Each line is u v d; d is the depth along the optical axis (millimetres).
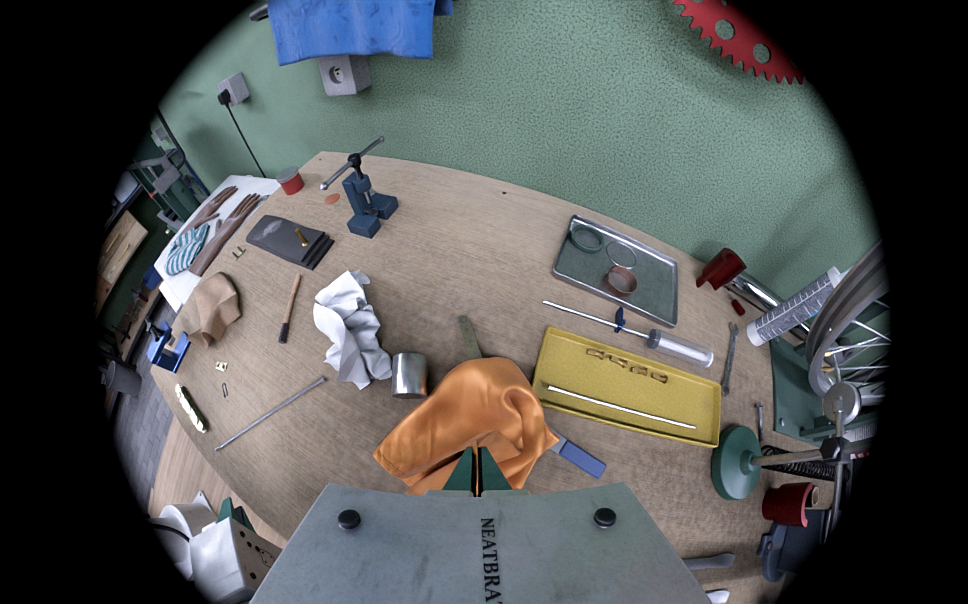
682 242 434
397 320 342
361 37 207
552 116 341
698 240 411
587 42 219
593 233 431
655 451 283
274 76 336
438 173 489
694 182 326
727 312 390
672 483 263
